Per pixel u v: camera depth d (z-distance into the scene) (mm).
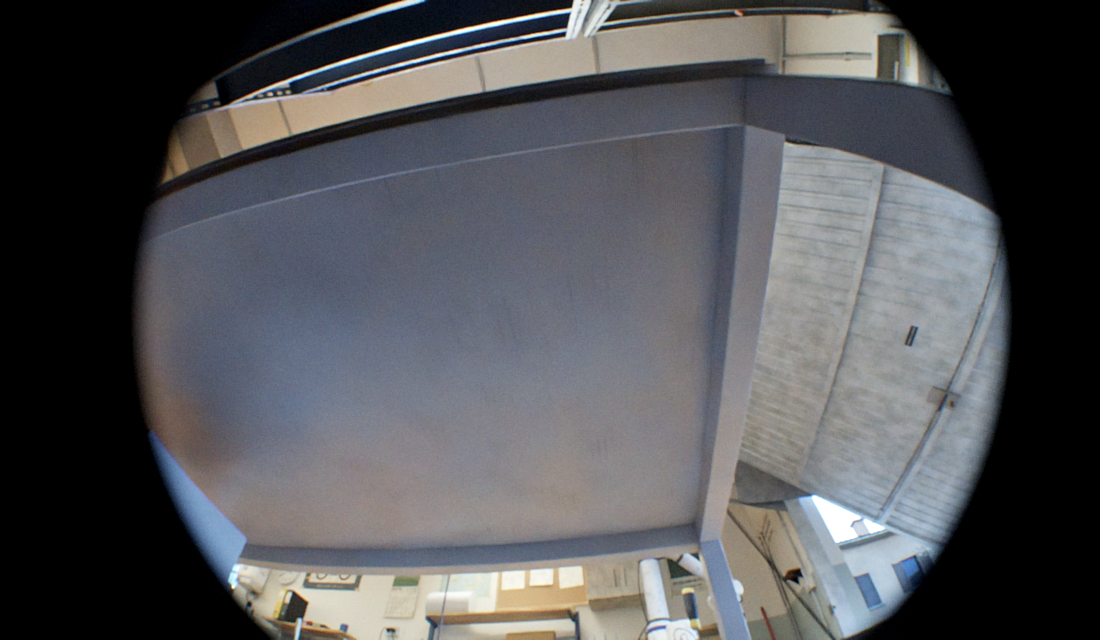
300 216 444
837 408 2228
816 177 1731
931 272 1559
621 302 525
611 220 464
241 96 867
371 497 751
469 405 618
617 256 489
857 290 1818
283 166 369
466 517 793
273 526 825
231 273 479
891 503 2186
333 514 788
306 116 1937
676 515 815
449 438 658
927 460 1928
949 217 1404
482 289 507
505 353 565
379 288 501
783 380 2415
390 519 796
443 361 569
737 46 1844
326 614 3135
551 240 474
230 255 465
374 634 2978
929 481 1962
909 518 2156
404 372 577
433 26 829
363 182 428
